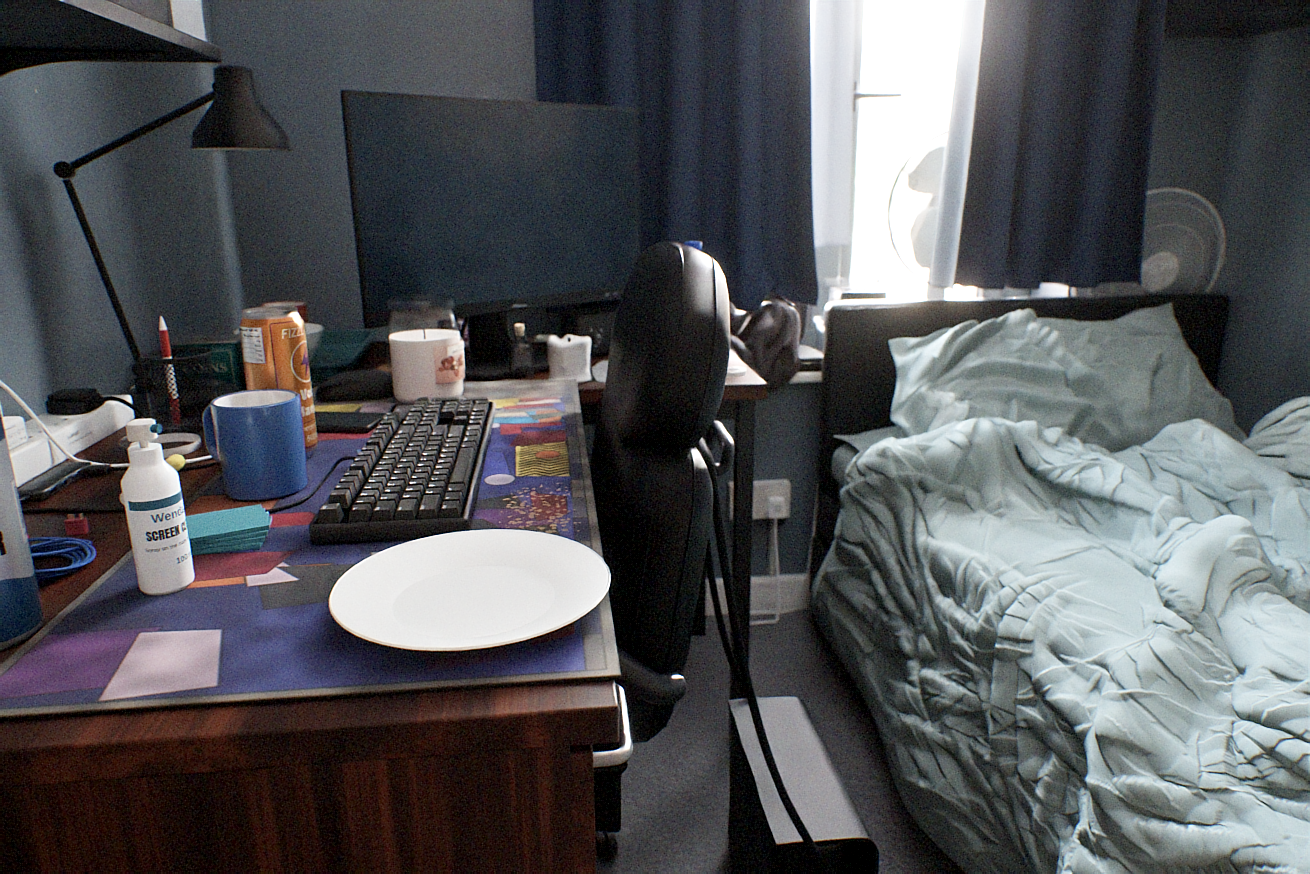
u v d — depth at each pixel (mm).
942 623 1356
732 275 1924
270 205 1882
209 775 521
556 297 1597
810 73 1803
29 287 1124
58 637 618
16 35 864
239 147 1173
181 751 513
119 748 508
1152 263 2052
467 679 562
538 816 555
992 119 1895
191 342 1376
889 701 1542
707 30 1853
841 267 2291
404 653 594
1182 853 833
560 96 1830
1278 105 1938
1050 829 1055
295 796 532
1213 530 1112
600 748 978
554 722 536
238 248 1886
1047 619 1159
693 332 880
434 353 1208
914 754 1370
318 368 1497
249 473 866
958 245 1930
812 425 2155
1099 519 1389
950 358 1787
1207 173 2098
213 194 1756
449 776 540
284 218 1892
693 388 873
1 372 1061
